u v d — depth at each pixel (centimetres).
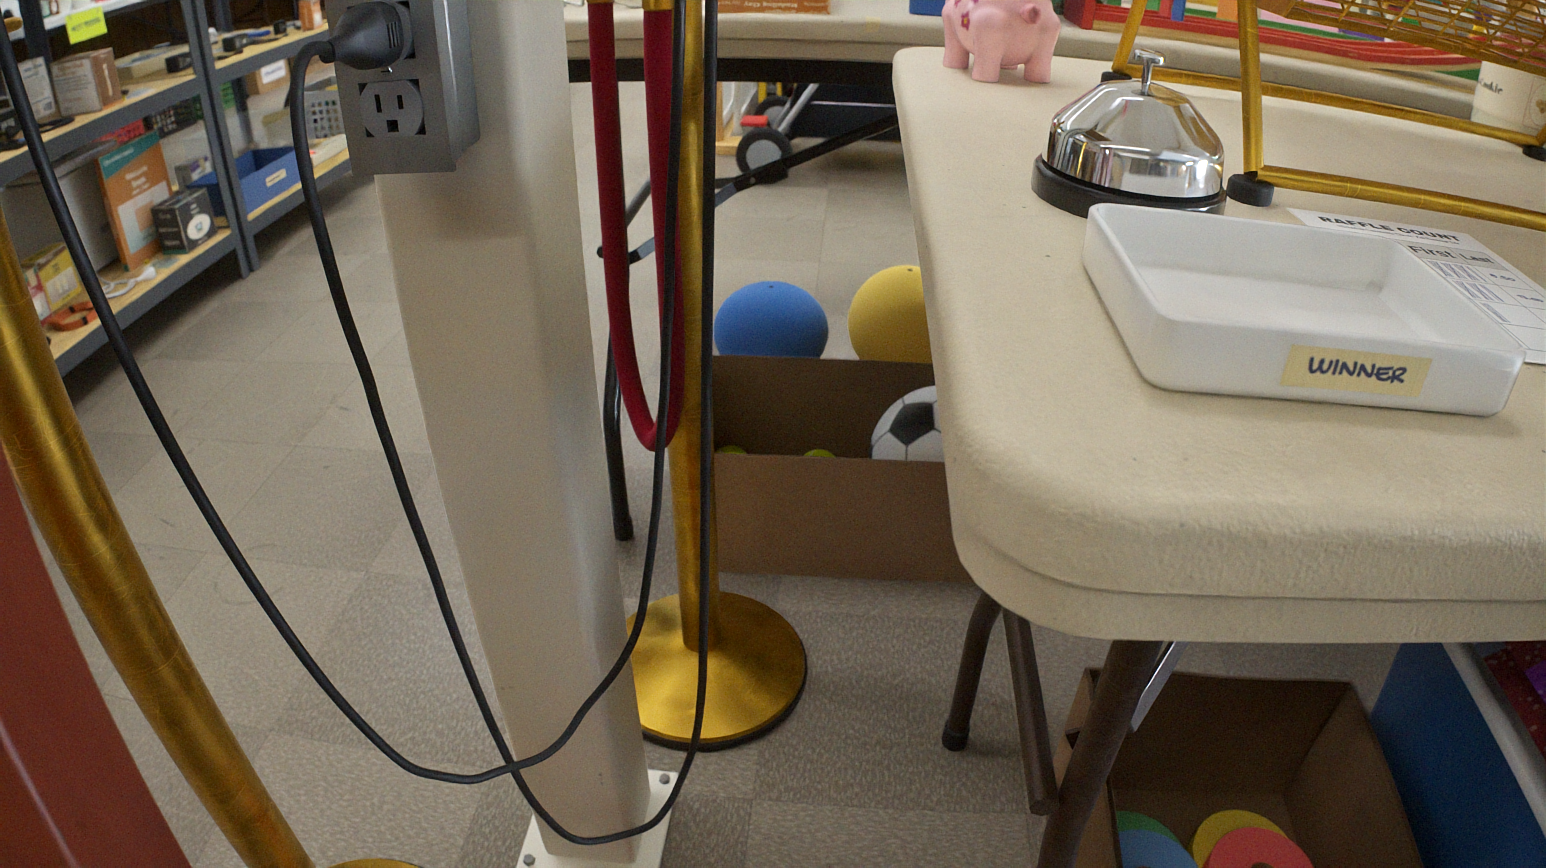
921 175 38.1
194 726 51.3
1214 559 18.6
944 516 118.7
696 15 67.9
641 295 204.1
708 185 45.0
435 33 39.1
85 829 13.9
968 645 91.5
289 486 141.9
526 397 56.3
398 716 103.1
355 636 114.0
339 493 140.5
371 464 147.6
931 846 90.1
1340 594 18.9
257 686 105.4
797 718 105.0
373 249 232.7
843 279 212.3
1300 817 87.1
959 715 97.2
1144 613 20.1
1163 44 80.4
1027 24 53.7
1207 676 83.4
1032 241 31.0
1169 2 85.9
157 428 30.0
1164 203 31.9
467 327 53.8
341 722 101.7
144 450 150.4
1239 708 84.8
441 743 100.1
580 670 70.4
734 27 83.7
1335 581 18.7
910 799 95.2
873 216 250.3
